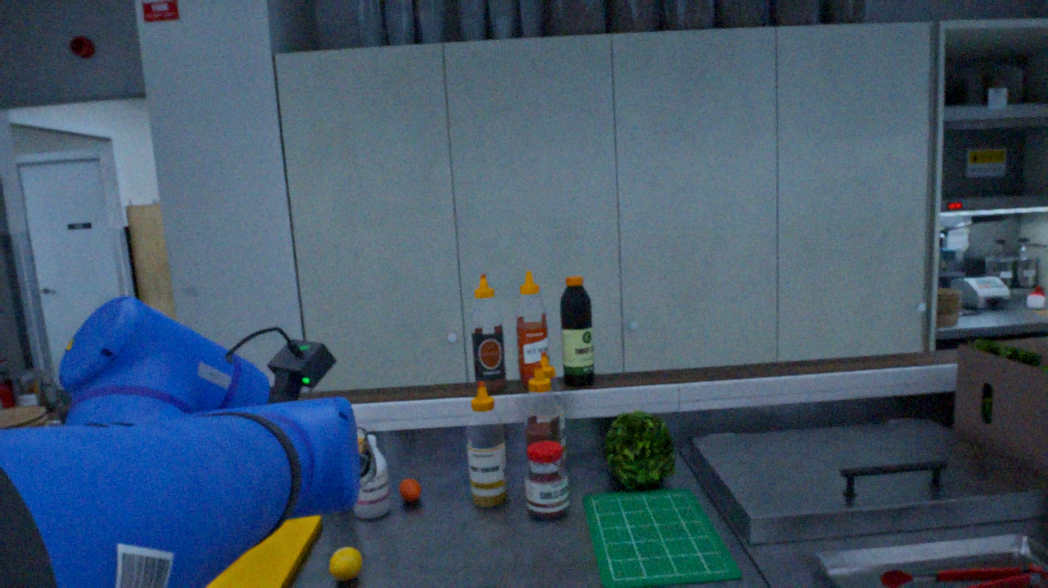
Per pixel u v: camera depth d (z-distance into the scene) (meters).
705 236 2.269
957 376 1.281
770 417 1.397
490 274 2.270
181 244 2.225
